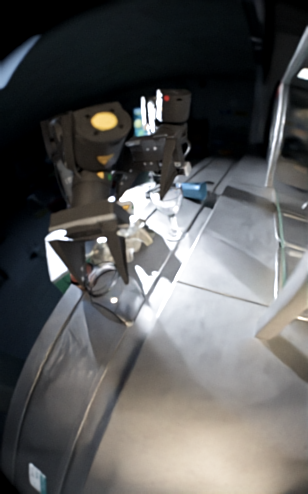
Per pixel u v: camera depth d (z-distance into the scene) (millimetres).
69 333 260
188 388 176
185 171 307
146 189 779
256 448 117
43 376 190
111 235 166
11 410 104
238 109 2958
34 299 1192
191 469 101
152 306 310
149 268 370
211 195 608
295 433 122
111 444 113
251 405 158
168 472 96
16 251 1720
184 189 556
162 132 227
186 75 2238
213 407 160
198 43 741
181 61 1384
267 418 144
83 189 155
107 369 227
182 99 180
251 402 161
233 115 3146
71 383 198
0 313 1003
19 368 585
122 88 2517
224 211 427
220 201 464
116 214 168
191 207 543
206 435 135
